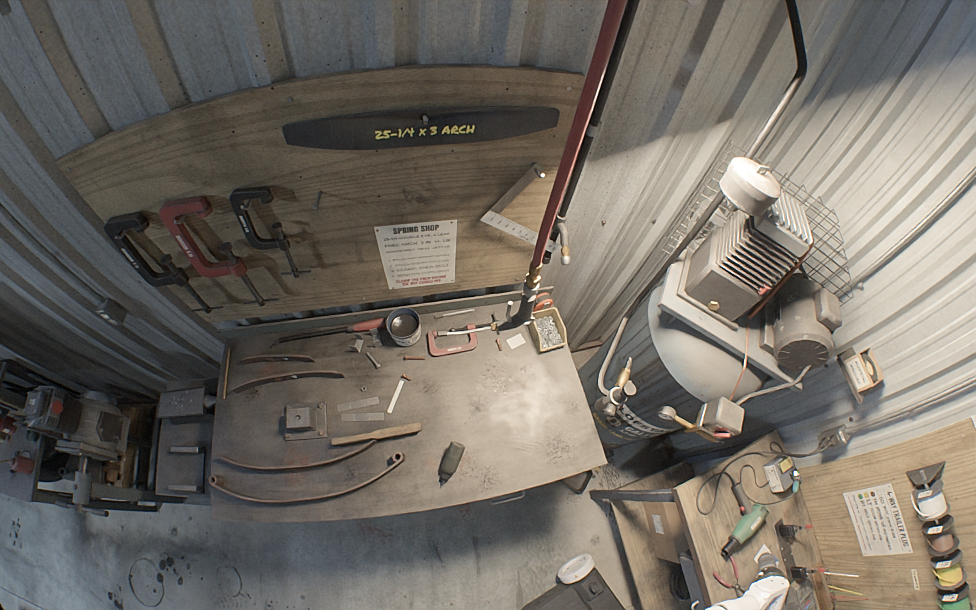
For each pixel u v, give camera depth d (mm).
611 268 1311
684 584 1083
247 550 1083
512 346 1124
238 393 864
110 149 325
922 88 357
